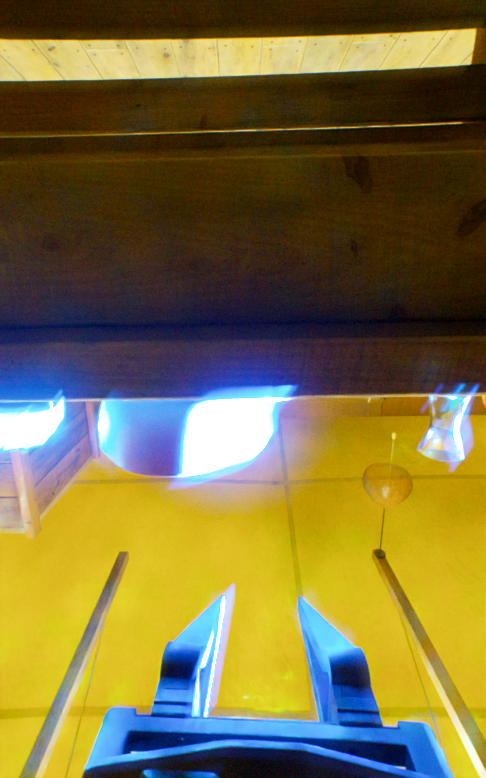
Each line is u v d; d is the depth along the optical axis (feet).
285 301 0.816
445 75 2.691
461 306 0.815
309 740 0.546
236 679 7.652
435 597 8.699
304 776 0.498
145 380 0.643
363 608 8.588
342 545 9.761
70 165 0.750
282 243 0.785
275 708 7.345
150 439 0.812
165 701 0.595
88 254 0.794
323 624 0.761
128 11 1.216
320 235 0.781
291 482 11.393
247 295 0.813
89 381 0.645
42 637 8.242
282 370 0.637
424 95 2.723
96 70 4.280
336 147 2.454
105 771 0.513
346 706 0.585
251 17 1.251
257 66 4.254
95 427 9.902
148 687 7.540
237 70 4.323
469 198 0.760
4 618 8.582
